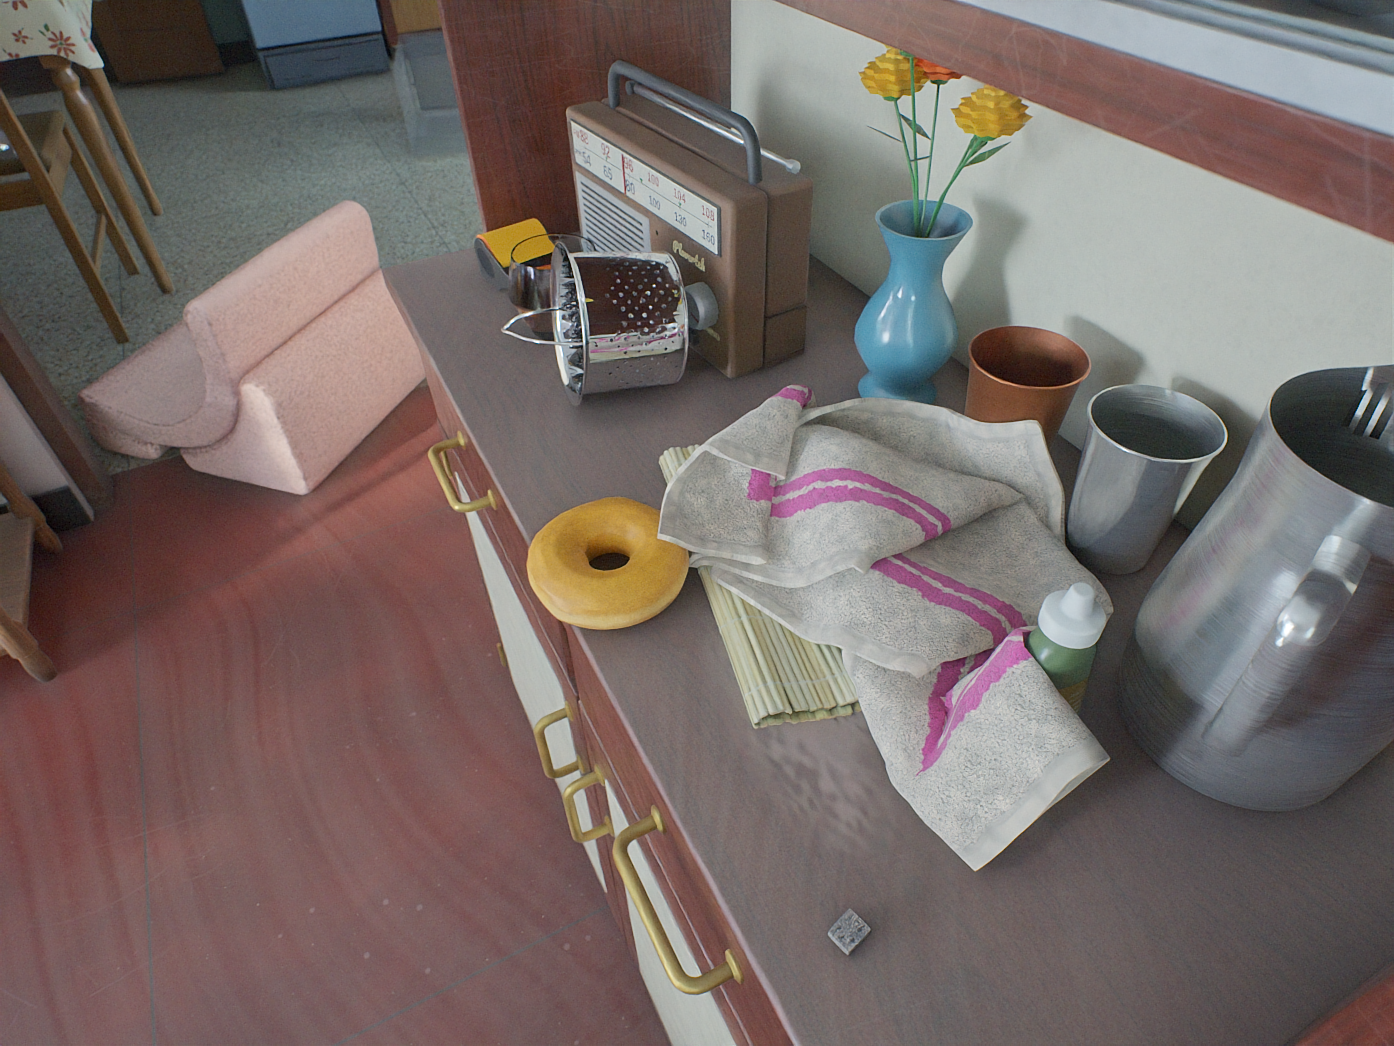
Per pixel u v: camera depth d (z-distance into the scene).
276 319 1.719
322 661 1.519
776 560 0.554
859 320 0.670
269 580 1.667
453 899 1.207
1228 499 0.395
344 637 1.558
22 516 1.654
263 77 4.065
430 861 1.248
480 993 1.117
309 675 1.497
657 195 0.711
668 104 0.762
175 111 3.732
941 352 0.650
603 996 1.111
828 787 0.455
